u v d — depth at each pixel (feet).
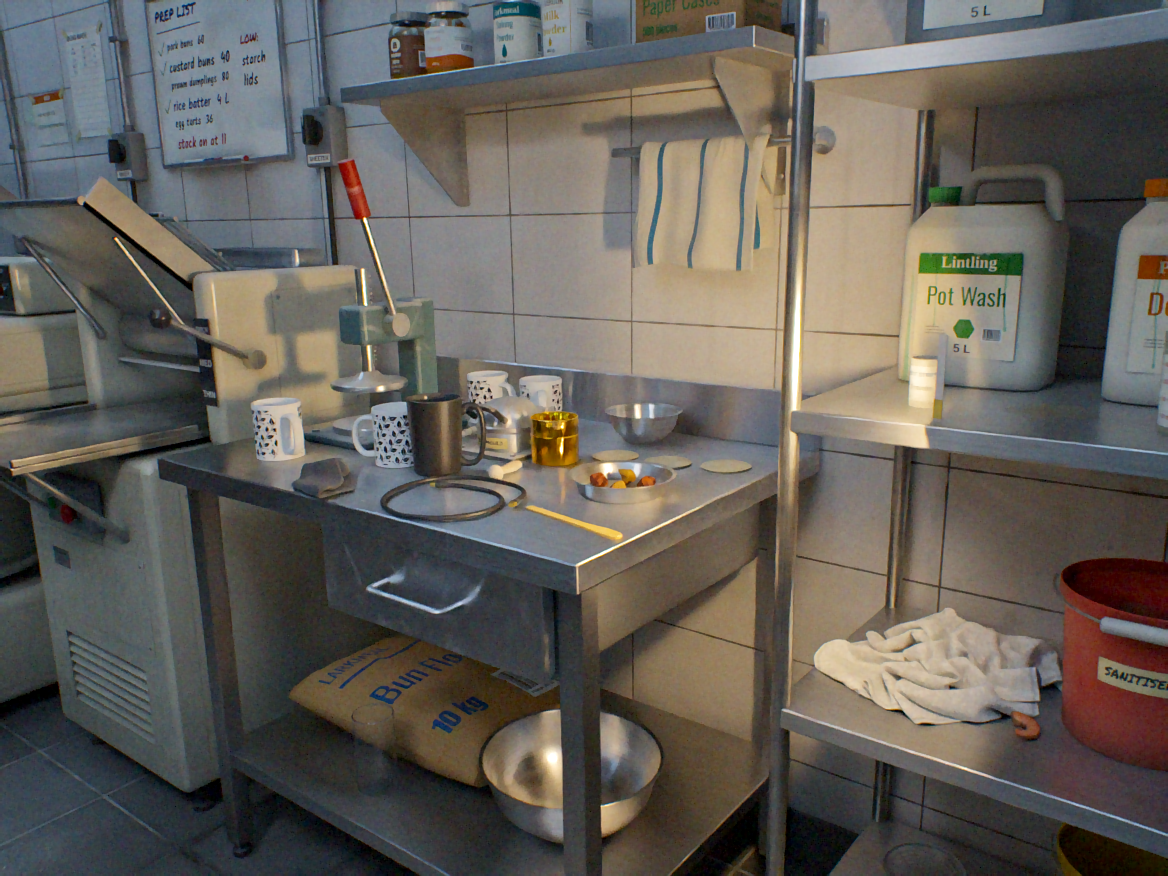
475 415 5.324
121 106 9.072
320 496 4.573
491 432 5.258
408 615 4.389
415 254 7.029
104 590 6.466
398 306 5.756
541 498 4.504
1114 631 3.482
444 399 5.051
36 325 7.461
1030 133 4.387
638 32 4.816
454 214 6.707
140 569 6.080
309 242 7.755
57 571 6.884
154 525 5.909
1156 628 3.417
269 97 7.652
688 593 4.756
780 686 4.093
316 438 5.720
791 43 4.560
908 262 4.264
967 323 4.128
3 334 7.280
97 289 6.895
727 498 4.535
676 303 5.728
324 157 7.204
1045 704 4.112
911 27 3.800
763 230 5.183
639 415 5.797
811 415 3.755
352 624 7.246
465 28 5.712
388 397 7.540
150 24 8.463
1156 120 4.087
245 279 6.144
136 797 6.750
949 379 4.225
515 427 5.243
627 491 4.342
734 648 5.967
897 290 4.903
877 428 3.600
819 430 3.747
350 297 6.801
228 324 6.087
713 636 6.048
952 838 5.316
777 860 4.295
